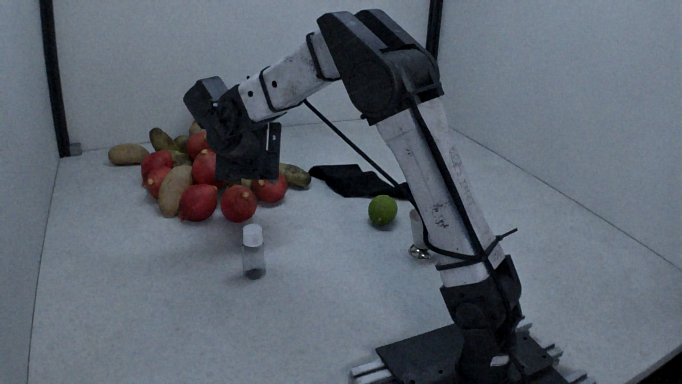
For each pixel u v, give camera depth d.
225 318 0.708
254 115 0.639
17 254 0.642
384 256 0.879
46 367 0.577
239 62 1.319
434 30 1.495
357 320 0.723
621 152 0.972
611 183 1.009
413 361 0.603
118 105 1.226
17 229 0.665
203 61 1.276
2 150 0.632
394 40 0.532
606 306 0.762
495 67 1.304
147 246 0.860
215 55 1.283
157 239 0.883
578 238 0.962
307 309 0.739
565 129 1.113
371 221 0.988
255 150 0.798
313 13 1.345
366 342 0.682
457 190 0.508
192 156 1.098
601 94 0.998
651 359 0.644
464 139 1.446
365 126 1.497
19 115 0.763
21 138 0.765
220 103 0.676
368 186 1.116
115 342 0.640
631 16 0.884
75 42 1.109
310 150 1.303
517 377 0.566
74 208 0.962
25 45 0.842
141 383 0.580
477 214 0.520
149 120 1.280
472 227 0.491
